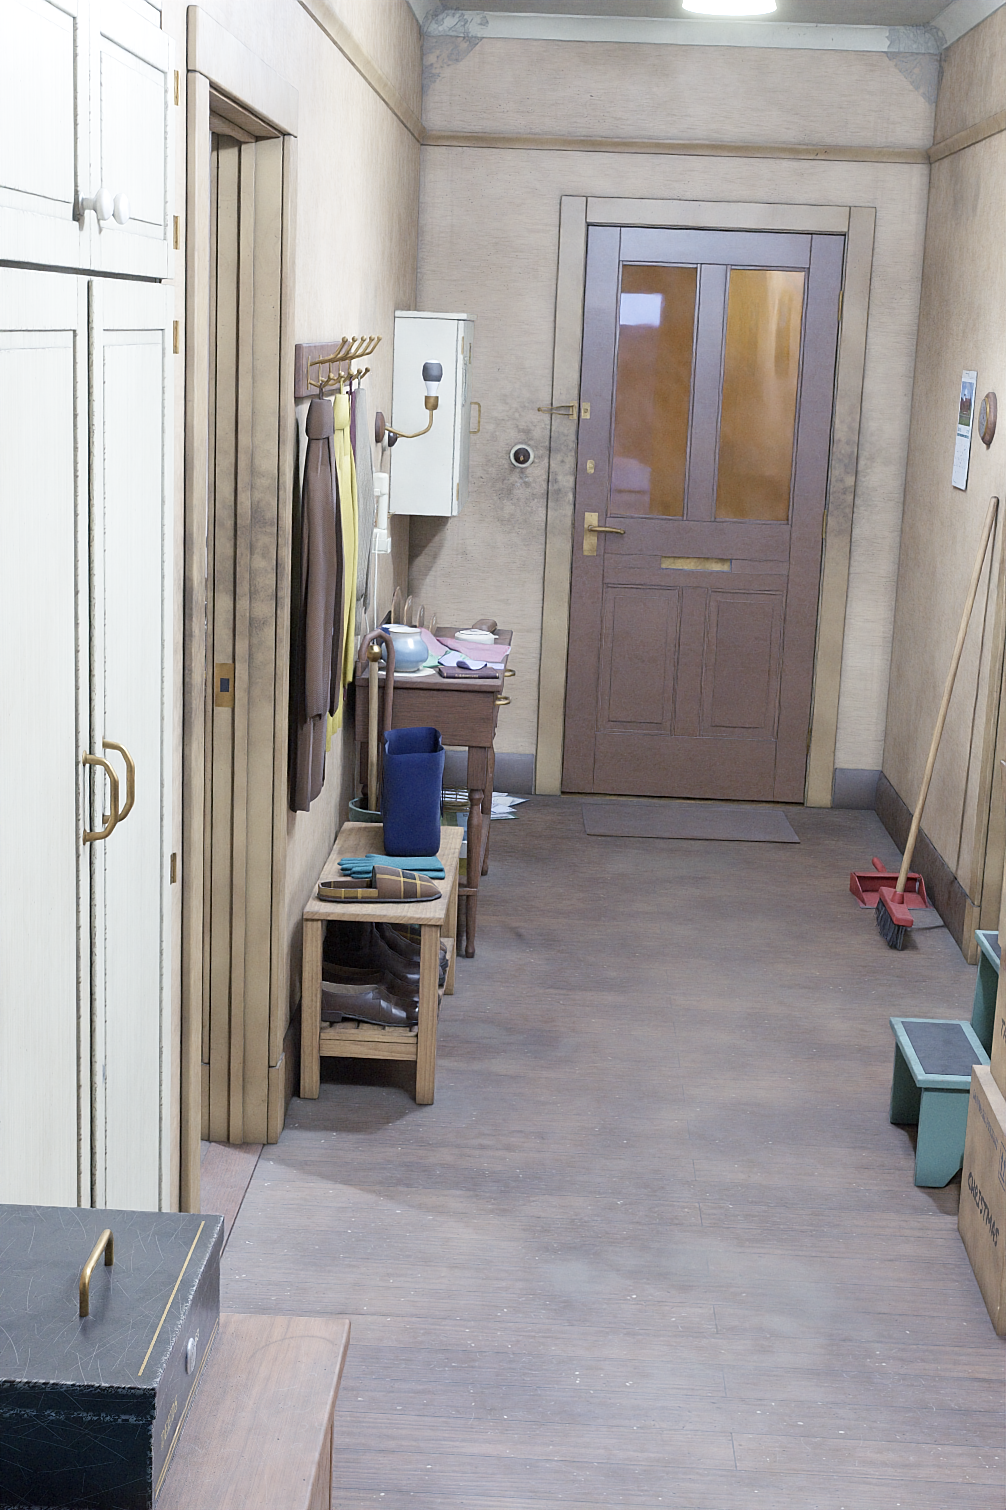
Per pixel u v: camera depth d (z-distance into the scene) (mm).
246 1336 1843
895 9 6535
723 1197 4095
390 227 6108
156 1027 2904
